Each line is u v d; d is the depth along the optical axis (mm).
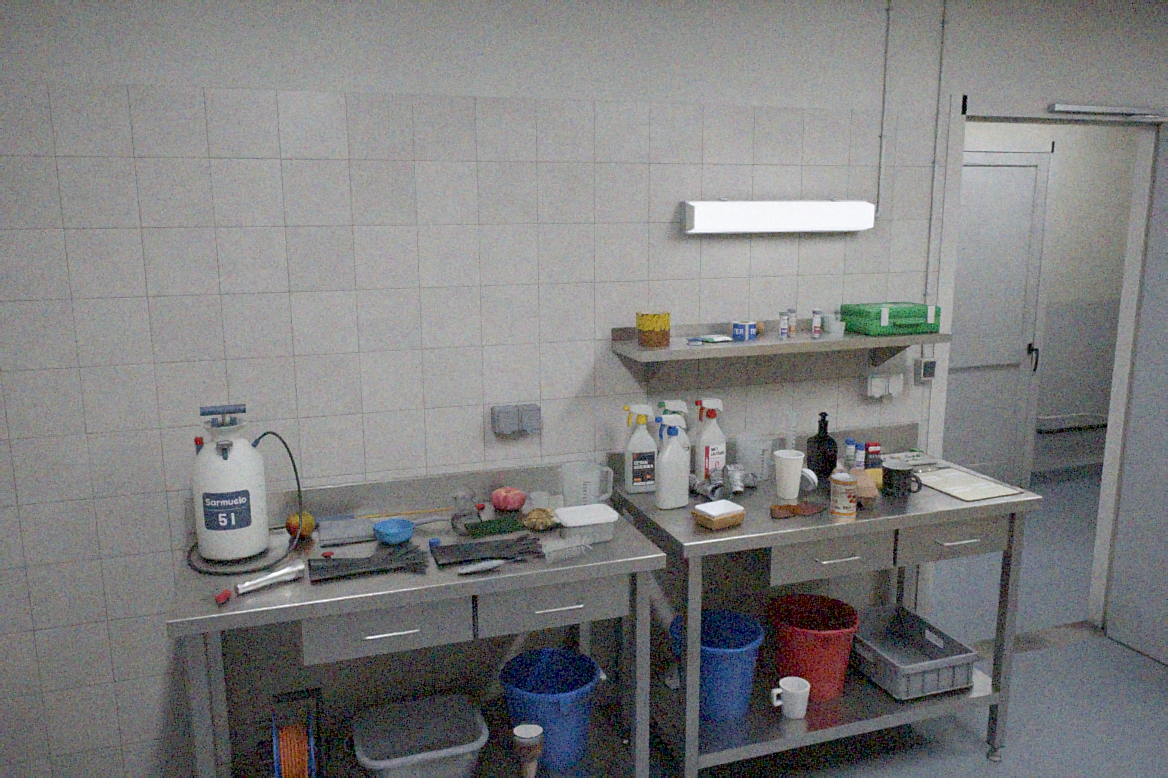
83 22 2275
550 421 2867
